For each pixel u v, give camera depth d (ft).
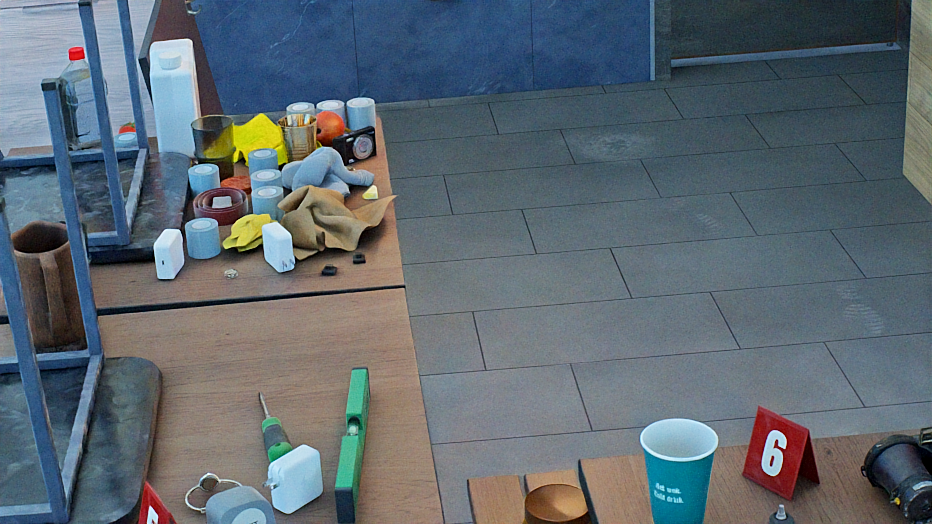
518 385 12.089
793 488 6.373
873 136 16.068
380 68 18.058
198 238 8.684
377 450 6.756
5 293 5.878
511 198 15.387
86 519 6.283
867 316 12.599
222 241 8.924
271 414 7.123
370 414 7.042
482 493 8.198
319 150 9.523
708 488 6.178
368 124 10.348
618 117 17.164
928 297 12.797
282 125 9.841
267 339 7.806
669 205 14.923
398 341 7.659
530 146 16.596
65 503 6.259
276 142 10.138
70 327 7.739
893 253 13.589
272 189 9.147
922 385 11.554
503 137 16.898
